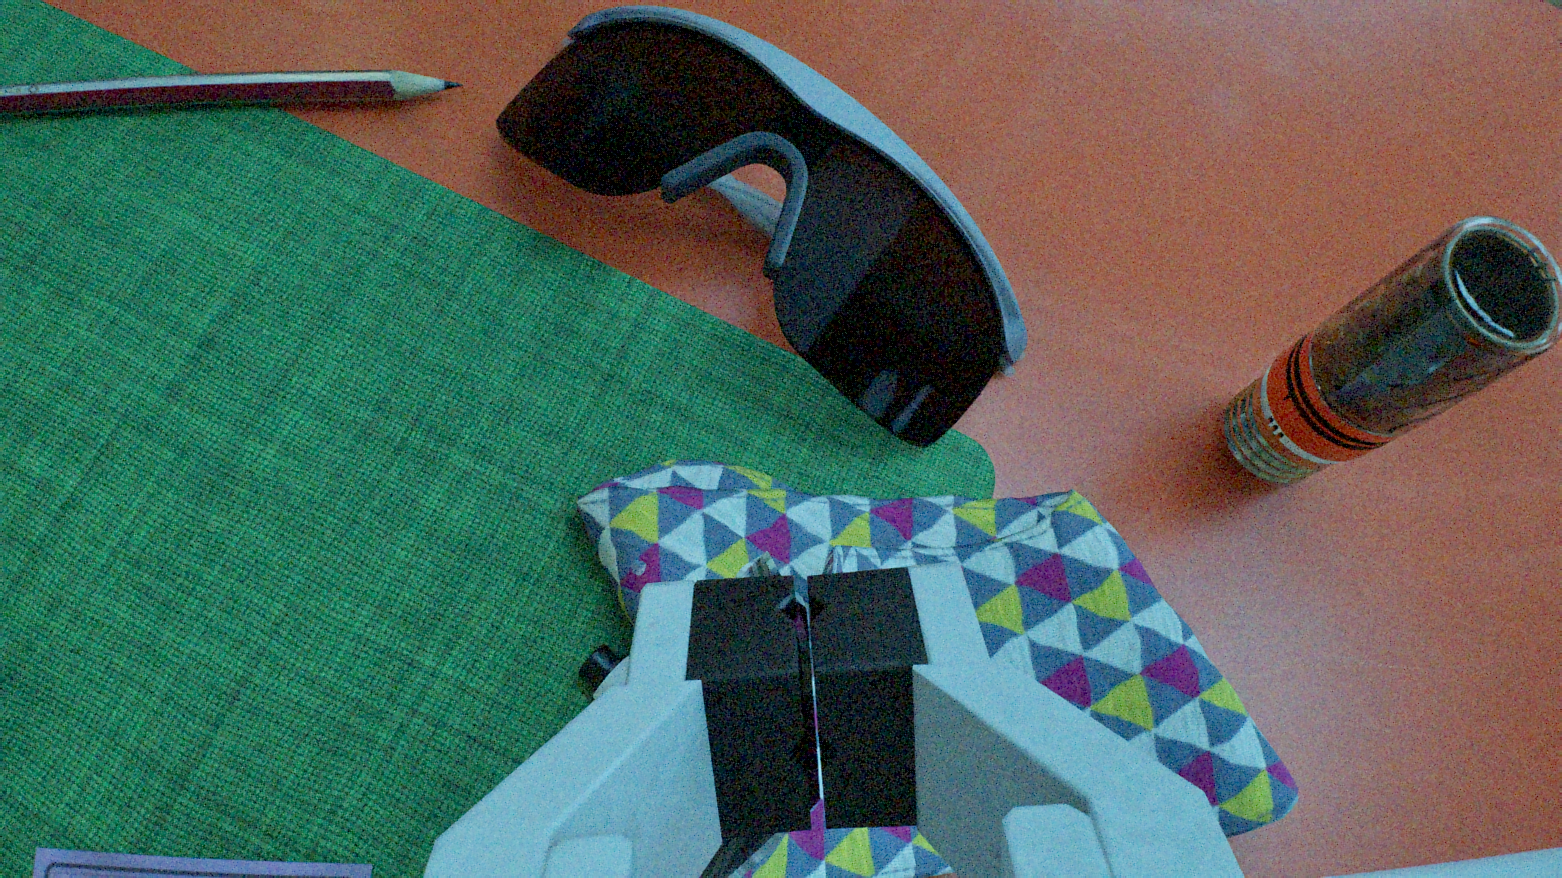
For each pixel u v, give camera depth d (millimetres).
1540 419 293
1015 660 244
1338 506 275
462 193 270
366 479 242
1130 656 241
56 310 245
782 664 91
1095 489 267
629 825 84
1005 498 261
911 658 90
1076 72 309
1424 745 257
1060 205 294
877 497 258
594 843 74
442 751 226
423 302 258
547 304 262
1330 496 276
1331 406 231
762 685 91
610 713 87
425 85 271
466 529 242
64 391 239
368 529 239
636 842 85
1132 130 305
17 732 215
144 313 248
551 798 78
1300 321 292
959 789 89
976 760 85
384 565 237
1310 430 240
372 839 219
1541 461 289
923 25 307
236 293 252
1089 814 73
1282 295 294
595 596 241
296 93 265
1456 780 256
